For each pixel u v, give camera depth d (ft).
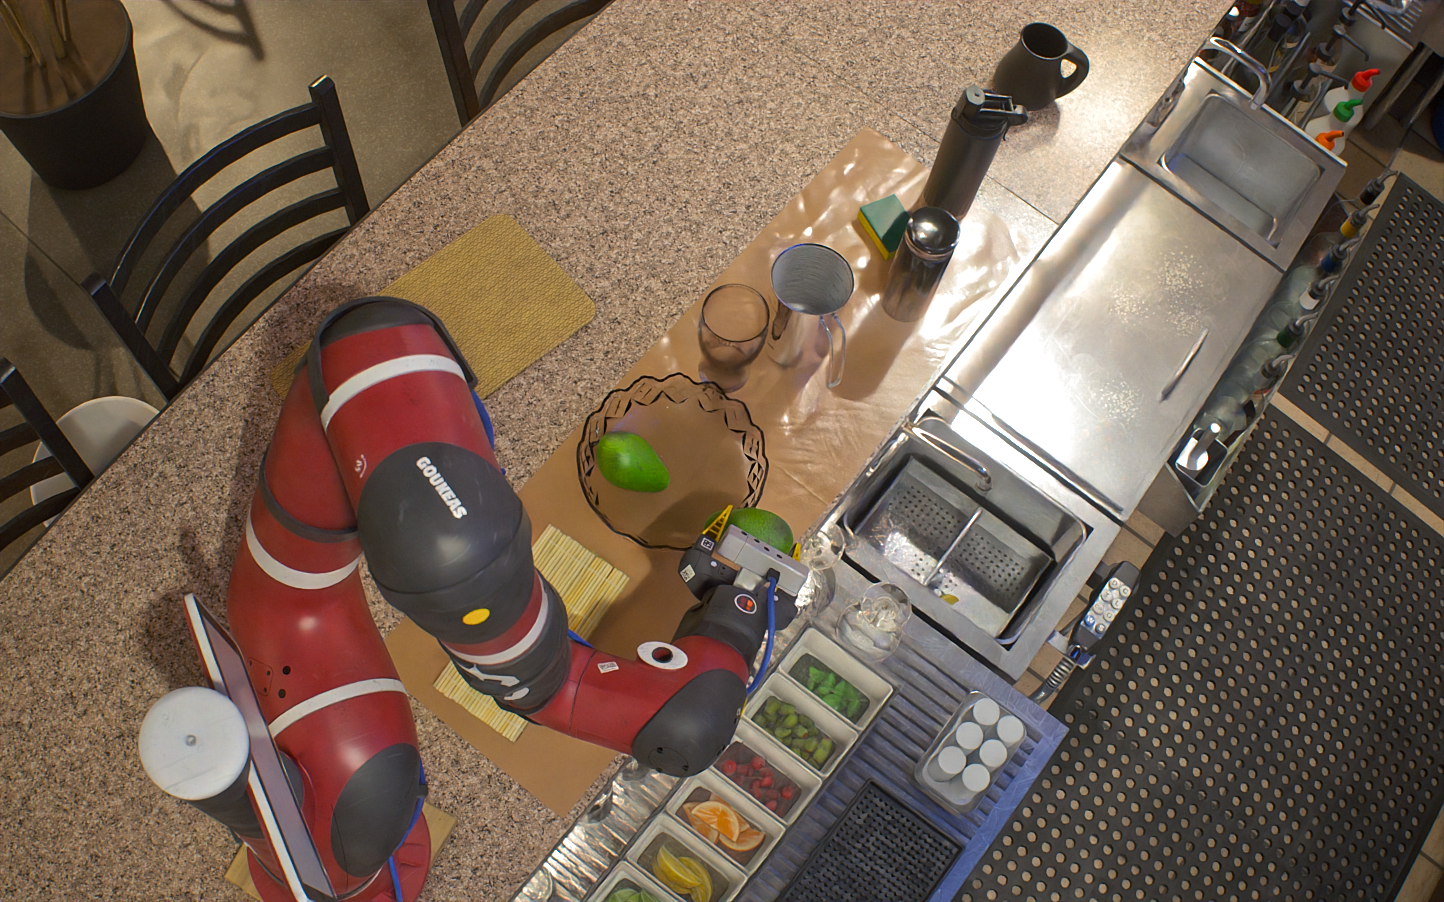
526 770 5.030
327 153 6.570
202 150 10.028
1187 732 9.017
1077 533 6.900
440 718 5.066
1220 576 9.522
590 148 6.197
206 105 10.202
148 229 5.970
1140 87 6.761
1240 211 8.593
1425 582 9.702
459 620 2.871
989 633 6.553
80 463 6.172
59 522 5.181
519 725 5.057
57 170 9.414
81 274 9.479
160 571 5.159
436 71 10.558
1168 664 9.204
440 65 10.586
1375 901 8.669
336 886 3.990
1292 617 9.457
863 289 6.049
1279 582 9.561
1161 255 7.530
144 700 4.943
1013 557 7.412
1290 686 9.235
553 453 5.564
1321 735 9.110
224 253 6.607
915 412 6.579
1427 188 11.369
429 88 10.482
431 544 2.756
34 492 7.550
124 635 5.034
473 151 6.121
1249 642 9.338
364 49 10.578
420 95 10.445
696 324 5.881
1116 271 7.444
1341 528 9.803
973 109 5.550
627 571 5.395
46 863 4.628
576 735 4.056
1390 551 9.775
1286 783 8.966
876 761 6.217
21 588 5.047
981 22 6.803
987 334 7.201
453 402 2.948
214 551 5.222
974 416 7.046
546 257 5.918
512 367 5.685
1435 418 10.325
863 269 6.087
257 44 10.496
